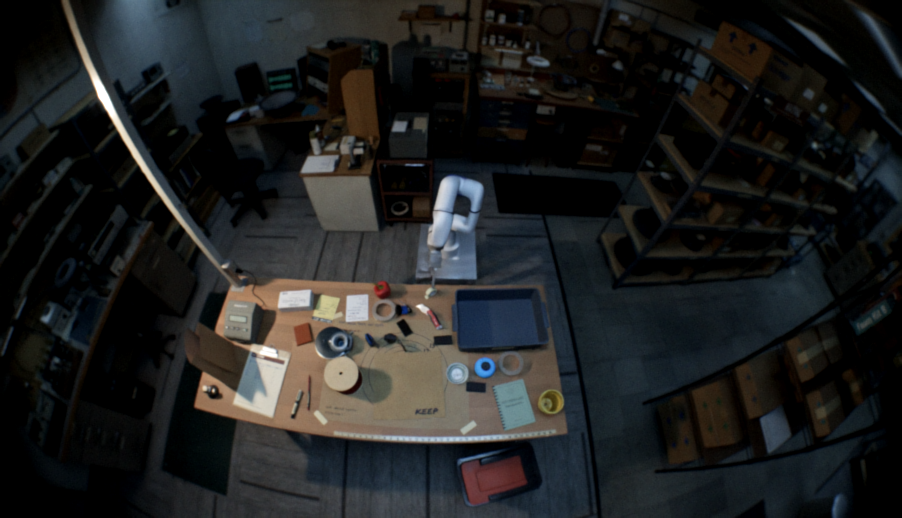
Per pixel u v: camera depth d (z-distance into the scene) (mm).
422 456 1685
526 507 1481
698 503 1344
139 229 1591
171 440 1415
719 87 1356
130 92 1585
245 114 2734
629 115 2951
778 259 2530
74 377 839
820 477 1112
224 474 1380
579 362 2142
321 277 2483
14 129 586
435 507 1473
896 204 1510
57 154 982
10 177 580
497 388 1220
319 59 2567
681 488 1451
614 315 2409
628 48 2704
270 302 1397
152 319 1995
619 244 2746
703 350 2179
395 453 1683
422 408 1153
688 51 2822
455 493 1539
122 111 592
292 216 2896
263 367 1180
